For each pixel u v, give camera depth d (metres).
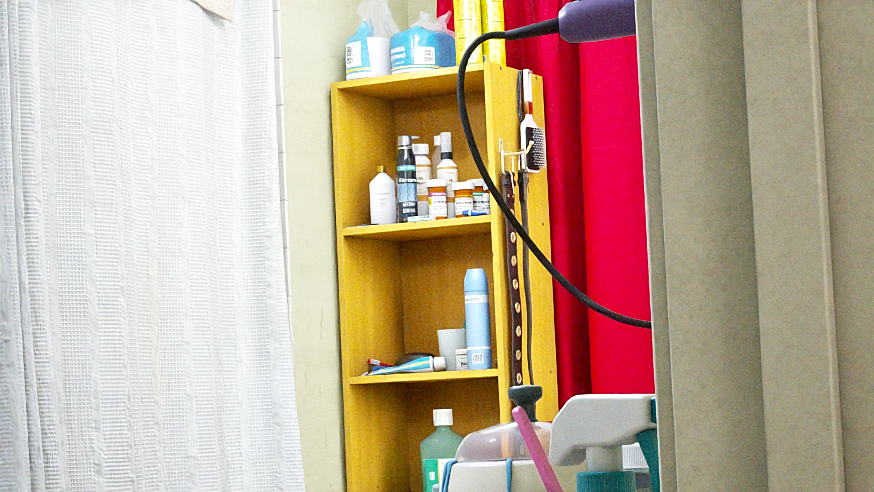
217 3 4.642
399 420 5.086
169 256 4.455
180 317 4.457
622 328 4.913
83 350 4.175
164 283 4.441
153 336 4.409
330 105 4.984
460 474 1.678
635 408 1.151
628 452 1.802
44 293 3.986
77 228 4.193
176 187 4.484
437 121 5.123
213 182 4.633
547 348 4.910
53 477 3.941
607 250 4.934
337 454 4.890
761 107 0.986
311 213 4.870
